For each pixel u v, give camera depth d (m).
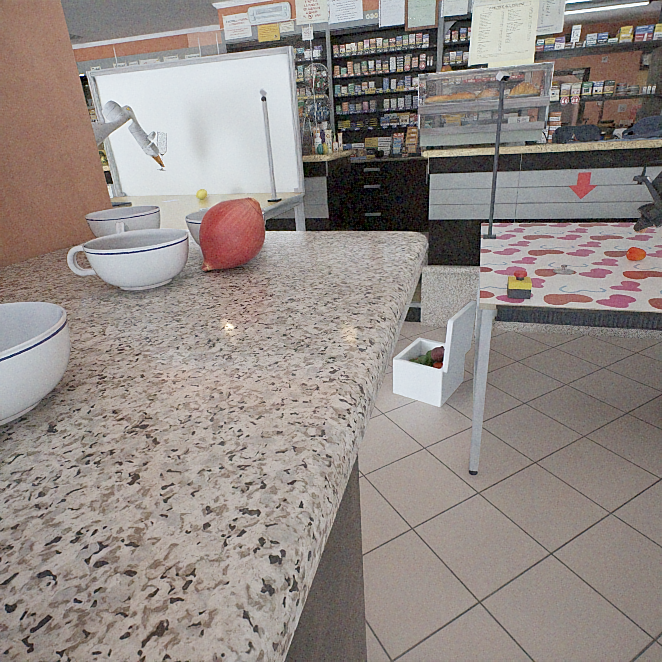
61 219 0.680
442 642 1.176
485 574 1.345
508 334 2.836
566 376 2.339
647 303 1.352
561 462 1.761
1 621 0.143
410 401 2.212
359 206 4.652
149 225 0.637
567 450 1.822
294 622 0.159
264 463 0.204
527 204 2.567
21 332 0.293
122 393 0.269
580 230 2.255
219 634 0.135
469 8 4.033
